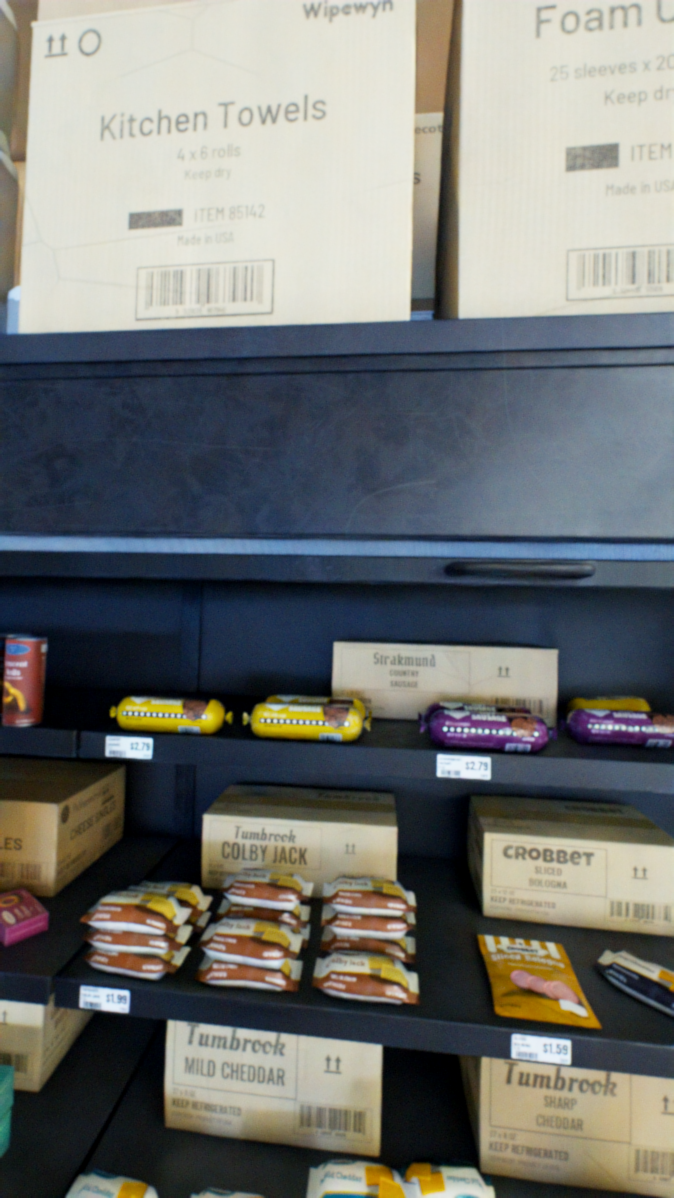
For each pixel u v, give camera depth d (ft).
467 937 2.961
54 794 3.433
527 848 3.139
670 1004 2.396
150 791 4.213
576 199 1.675
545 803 3.709
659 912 3.031
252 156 1.768
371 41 1.736
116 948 2.573
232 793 3.831
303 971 2.642
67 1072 3.399
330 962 2.572
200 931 2.856
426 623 4.023
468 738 2.541
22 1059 3.266
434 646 3.300
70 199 1.854
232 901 2.840
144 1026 3.792
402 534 1.588
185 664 4.181
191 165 1.795
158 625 4.256
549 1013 2.363
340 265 1.719
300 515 1.623
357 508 1.605
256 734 2.688
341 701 2.910
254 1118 2.988
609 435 1.532
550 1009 2.378
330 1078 2.954
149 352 1.683
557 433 1.548
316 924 3.045
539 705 3.205
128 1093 3.264
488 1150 2.846
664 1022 2.371
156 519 1.674
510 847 3.154
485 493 1.564
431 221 3.308
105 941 2.573
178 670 4.224
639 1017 2.397
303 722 2.623
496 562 1.522
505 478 1.560
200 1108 3.025
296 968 2.627
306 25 1.765
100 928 2.597
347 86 1.737
